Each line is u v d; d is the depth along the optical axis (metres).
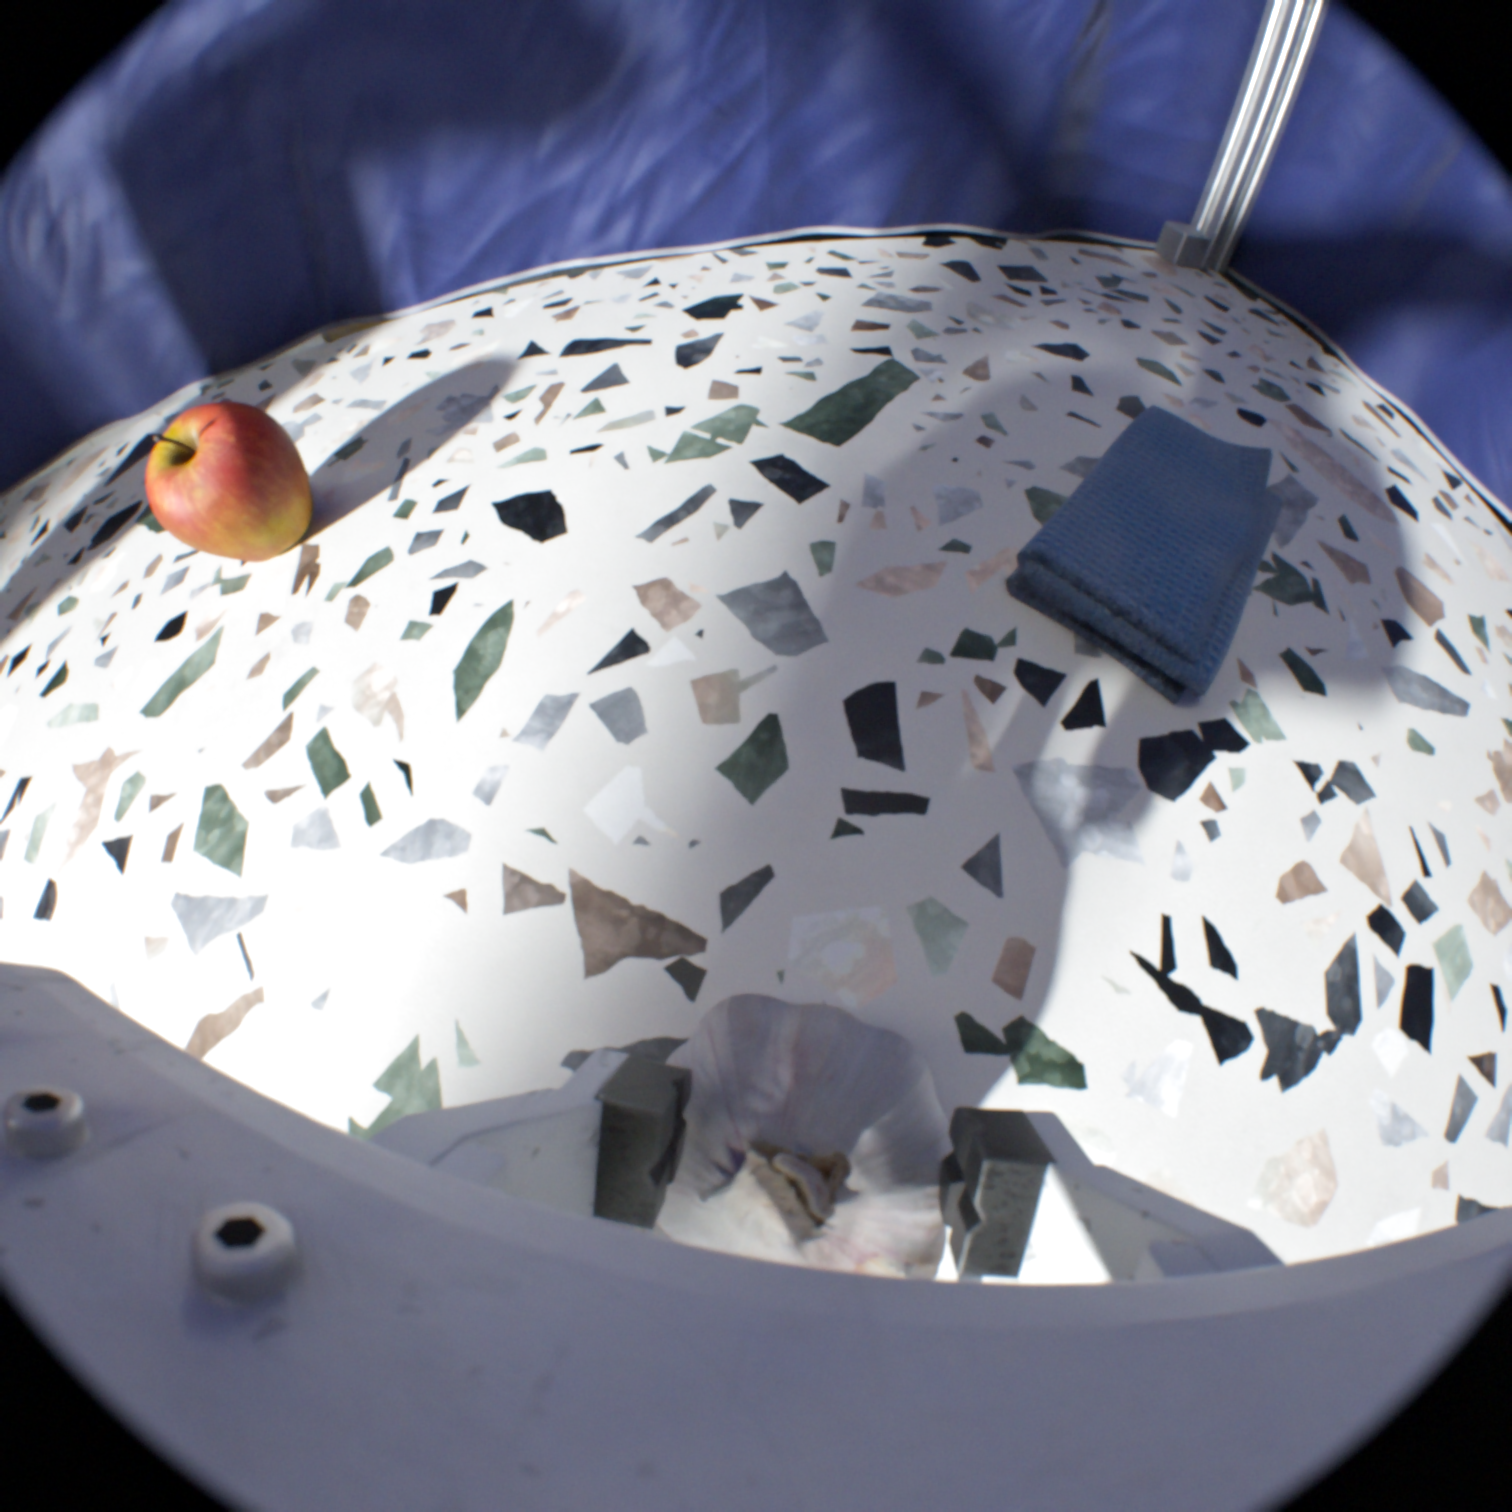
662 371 0.250
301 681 0.174
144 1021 0.121
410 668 0.174
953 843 0.144
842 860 0.143
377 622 0.184
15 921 0.131
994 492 0.205
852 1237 0.072
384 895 0.140
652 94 0.241
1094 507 0.175
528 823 0.149
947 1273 0.098
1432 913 0.124
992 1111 0.073
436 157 0.242
